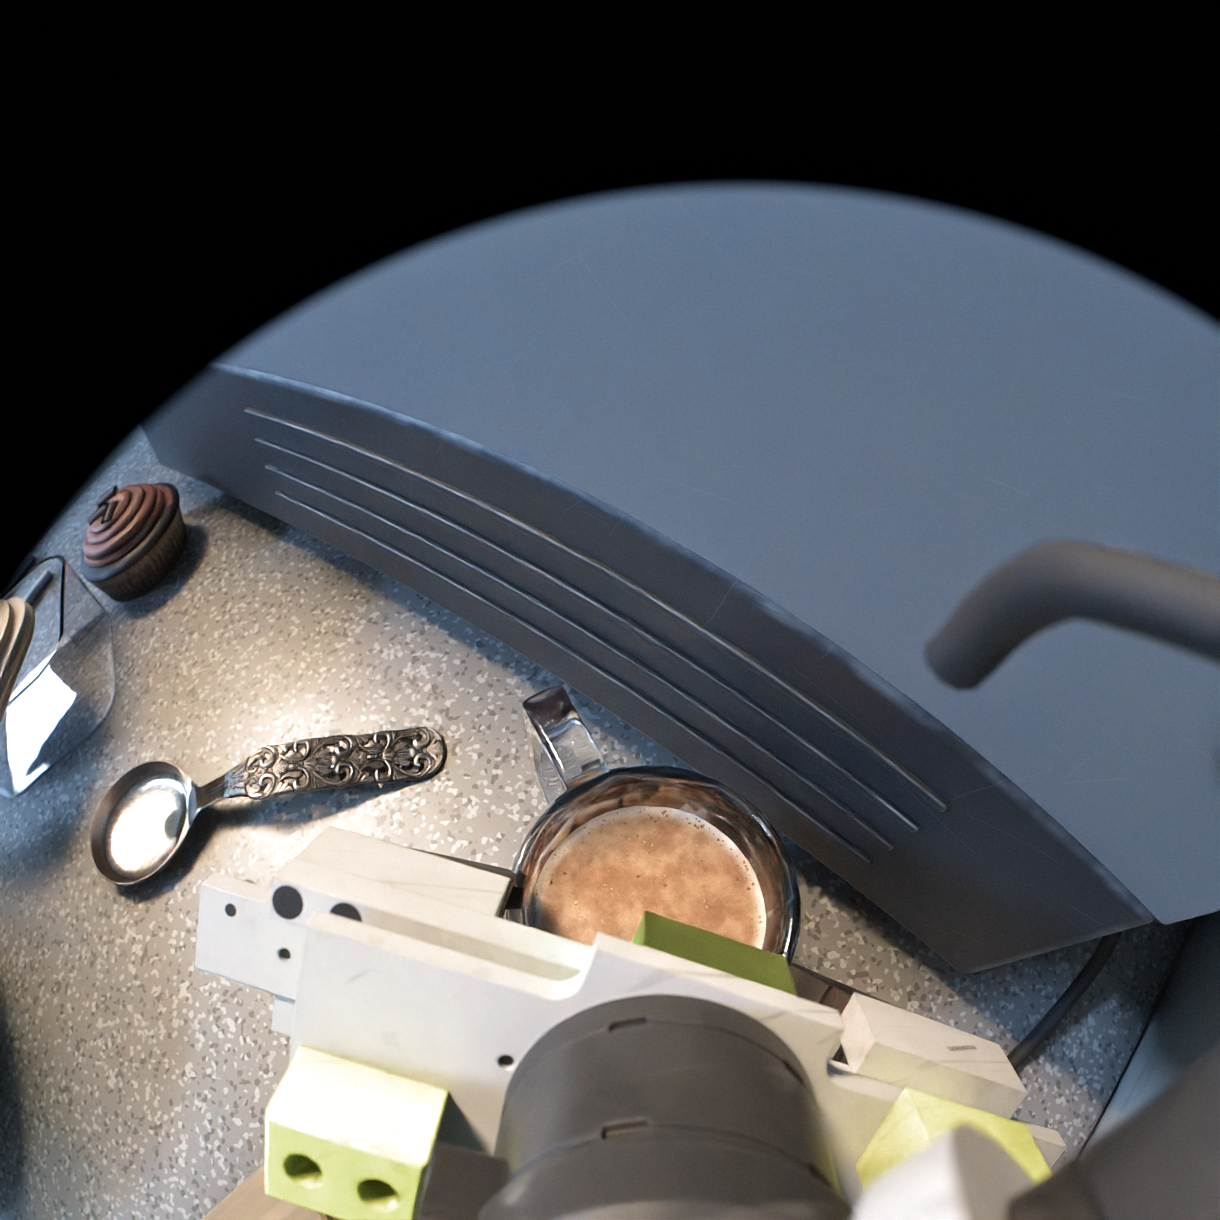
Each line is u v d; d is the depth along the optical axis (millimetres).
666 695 242
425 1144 125
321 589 277
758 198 59
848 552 140
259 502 240
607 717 302
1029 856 202
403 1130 125
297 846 275
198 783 265
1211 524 82
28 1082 241
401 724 285
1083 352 66
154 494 211
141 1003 257
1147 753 139
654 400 120
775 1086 122
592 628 226
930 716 179
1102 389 71
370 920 129
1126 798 156
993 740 169
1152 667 118
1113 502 91
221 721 267
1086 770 157
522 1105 120
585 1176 94
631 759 303
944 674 75
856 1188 161
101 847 248
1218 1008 304
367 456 176
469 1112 141
